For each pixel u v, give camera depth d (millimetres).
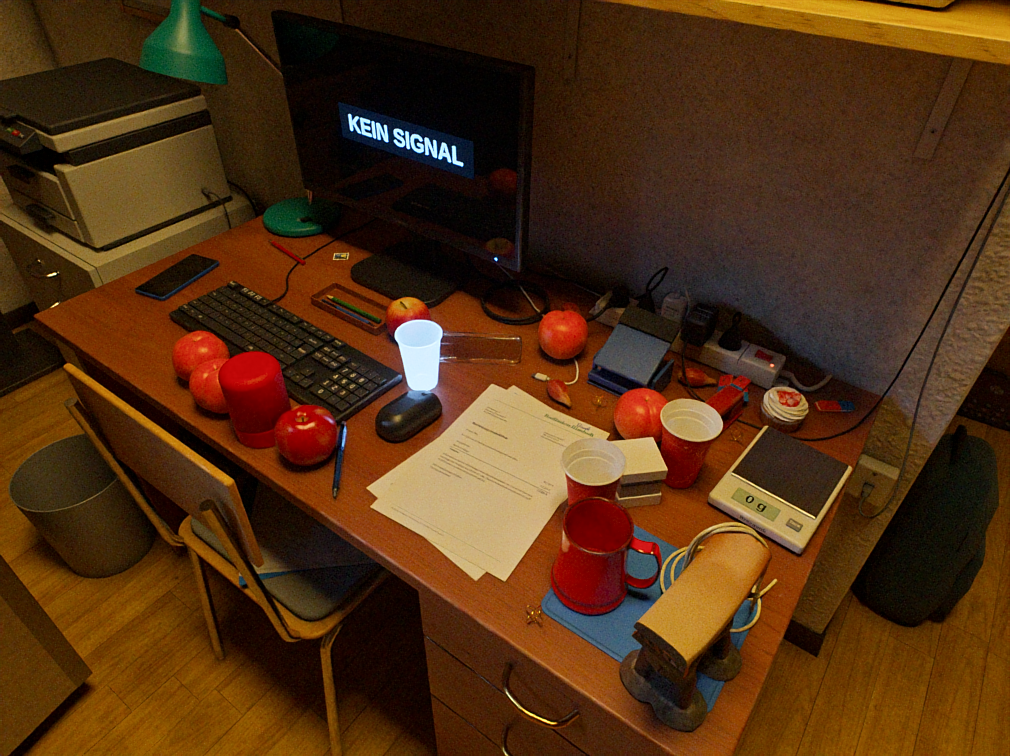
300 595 1105
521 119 967
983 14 642
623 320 1072
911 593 1497
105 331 1170
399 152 1144
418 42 1020
